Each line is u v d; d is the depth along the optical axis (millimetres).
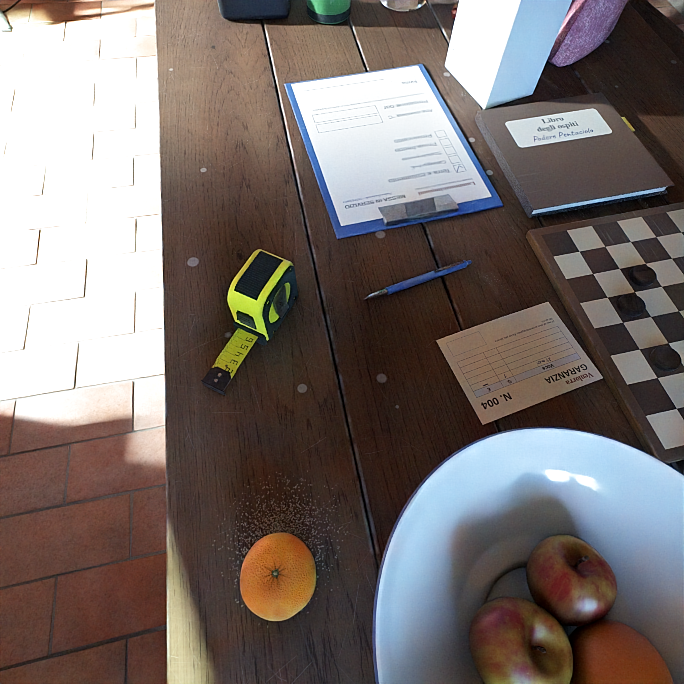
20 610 1023
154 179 1657
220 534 405
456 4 831
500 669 304
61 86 1883
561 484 387
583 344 506
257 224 576
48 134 1748
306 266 547
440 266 553
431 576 359
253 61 736
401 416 461
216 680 356
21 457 1177
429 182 614
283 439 446
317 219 583
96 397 1258
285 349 493
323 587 387
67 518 1112
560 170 614
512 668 301
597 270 540
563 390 477
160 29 769
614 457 364
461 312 522
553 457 380
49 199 1594
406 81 717
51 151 1705
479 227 583
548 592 339
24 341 1336
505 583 386
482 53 658
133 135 1761
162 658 987
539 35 628
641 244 561
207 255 551
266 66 731
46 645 994
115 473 1164
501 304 528
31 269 1454
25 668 975
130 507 1130
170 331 500
